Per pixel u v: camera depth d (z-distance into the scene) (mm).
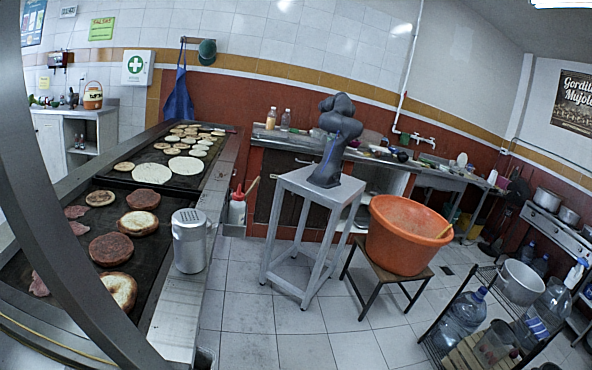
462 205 3223
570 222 1547
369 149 2208
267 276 1592
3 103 87
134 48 1848
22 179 111
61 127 1644
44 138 1632
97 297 178
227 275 1665
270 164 1917
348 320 1485
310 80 2258
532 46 2002
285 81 2232
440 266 2244
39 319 229
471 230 2870
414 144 2691
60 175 1820
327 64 2210
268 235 1488
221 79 2137
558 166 1999
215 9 1842
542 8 1185
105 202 629
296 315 1462
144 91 2047
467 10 2046
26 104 112
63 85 1800
